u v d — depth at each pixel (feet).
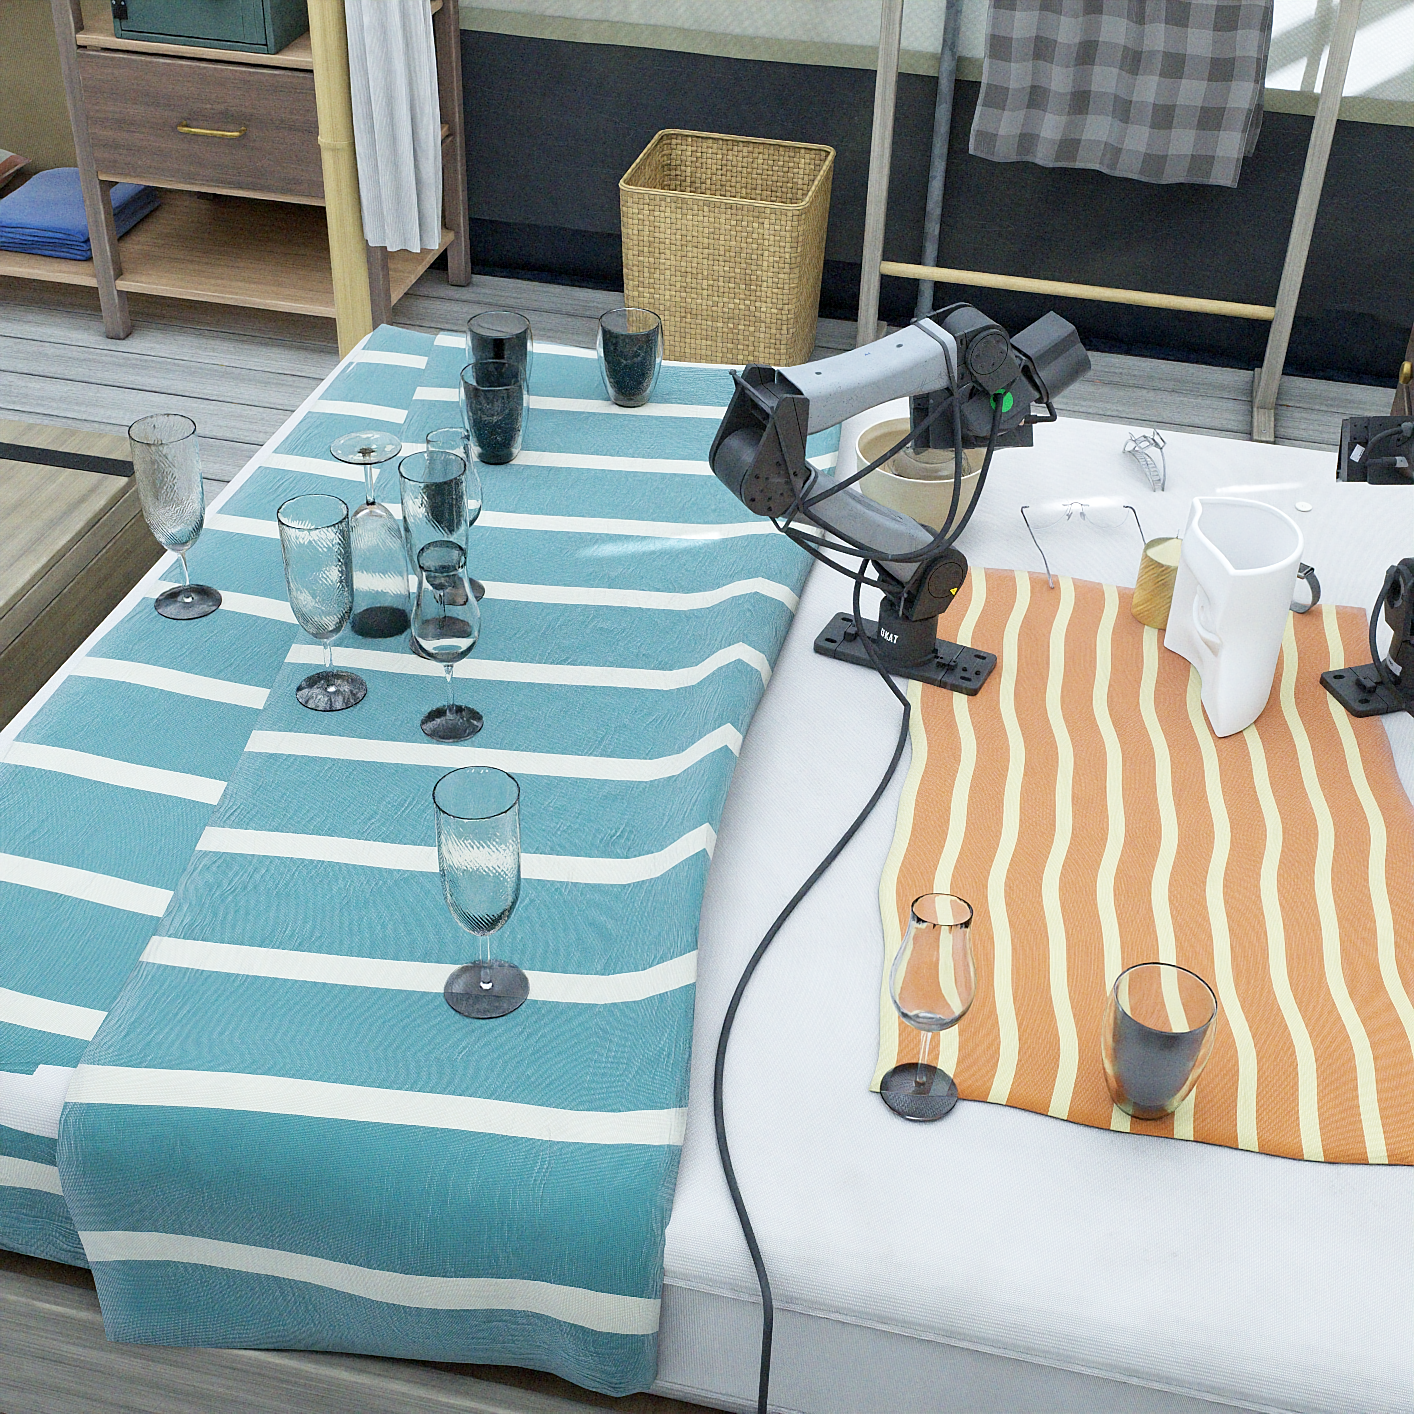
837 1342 4.885
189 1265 5.260
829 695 6.763
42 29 13.699
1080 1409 4.810
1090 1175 5.036
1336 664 6.992
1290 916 5.871
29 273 12.998
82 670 6.751
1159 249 12.963
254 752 6.381
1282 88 12.198
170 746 6.407
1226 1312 4.699
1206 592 6.482
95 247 12.748
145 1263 5.283
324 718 6.545
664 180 12.935
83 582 8.349
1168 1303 4.717
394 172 8.811
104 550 8.488
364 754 6.391
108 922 5.705
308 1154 5.037
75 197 13.364
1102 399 12.797
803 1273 4.822
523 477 7.940
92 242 12.731
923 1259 4.808
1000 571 7.450
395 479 7.893
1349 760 6.522
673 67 13.045
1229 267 12.945
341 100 8.697
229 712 6.571
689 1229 4.885
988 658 6.900
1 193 14.067
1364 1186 5.031
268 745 6.413
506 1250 4.922
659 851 5.956
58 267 13.023
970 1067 5.323
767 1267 4.837
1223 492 8.021
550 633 7.007
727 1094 5.230
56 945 5.620
